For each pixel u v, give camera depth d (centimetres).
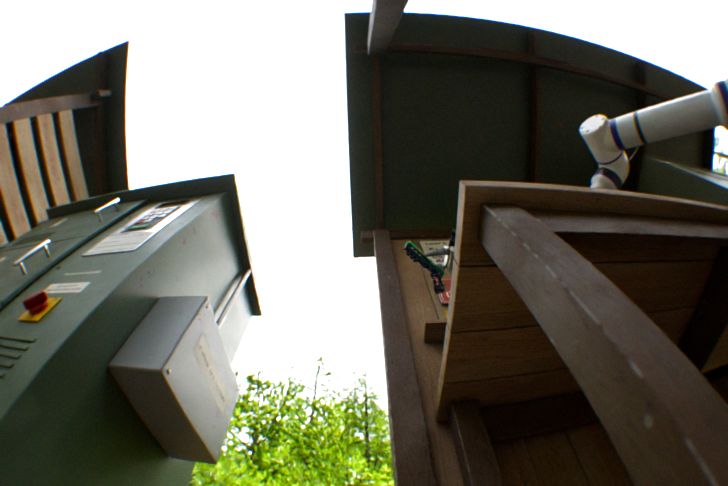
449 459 74.9
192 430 54.3
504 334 70.0
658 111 70.8
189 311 61.4
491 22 164.0
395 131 191.8
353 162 198.4
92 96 138.5
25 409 26.4
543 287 35.0
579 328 27.8
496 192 54.2
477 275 62.3
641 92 168.2
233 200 110.2
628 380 20.3
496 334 69.8
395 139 193.7
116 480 41.7
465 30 166.8
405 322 119.0
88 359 41.7
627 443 19.2
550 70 175.1
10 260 63.8
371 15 93.7
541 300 35.5
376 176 193.0
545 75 176.6
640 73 166.7
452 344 70.6
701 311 68.0
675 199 56.2
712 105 53.8
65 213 106.0
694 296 68.4
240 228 115.5
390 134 192.5
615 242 47.3
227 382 73.3
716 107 52.8
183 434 55.1
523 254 39.9
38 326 39.0
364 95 183.0
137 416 52.7
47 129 109.3
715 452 11.7
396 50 156.9
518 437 73.4
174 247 73.4
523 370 76.3
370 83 180.2
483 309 66.3
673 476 13.6
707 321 65.4
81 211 106.6
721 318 59.9
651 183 156.0
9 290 46.9
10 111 81.3
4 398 24.6
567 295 30.0
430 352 111.1
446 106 186.2
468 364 73.9
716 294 62.1
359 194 206.0
